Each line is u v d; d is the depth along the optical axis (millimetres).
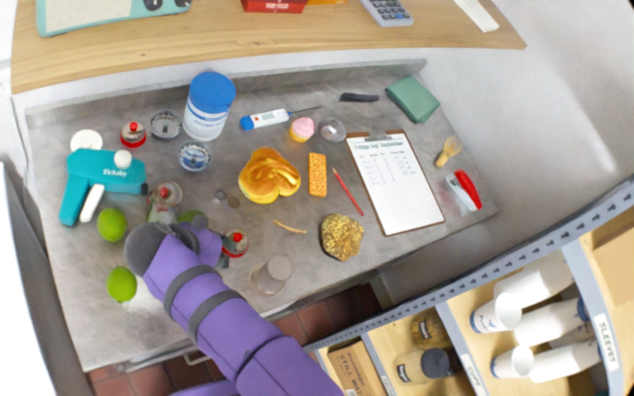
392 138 1262
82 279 780
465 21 976
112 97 924
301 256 986
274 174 1003
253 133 1094
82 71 529
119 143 942
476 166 1391
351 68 1270
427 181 1241
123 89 941
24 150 951
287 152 1105
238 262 923
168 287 463
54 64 513
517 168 1251
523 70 1146
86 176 834
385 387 1296
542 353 982
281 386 378
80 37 548
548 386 987
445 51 1379
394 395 1261
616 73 880
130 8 555
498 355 974
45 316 941
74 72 522
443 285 1511
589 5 881
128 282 760
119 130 957
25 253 910
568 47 993
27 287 804
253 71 1112
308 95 1226
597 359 798
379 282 1987
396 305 1843
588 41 929
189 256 499
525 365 906
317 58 1192
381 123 1284
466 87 1346
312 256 996
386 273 1949
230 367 401
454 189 1265
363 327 1327
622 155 928
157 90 981
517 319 917
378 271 1863
